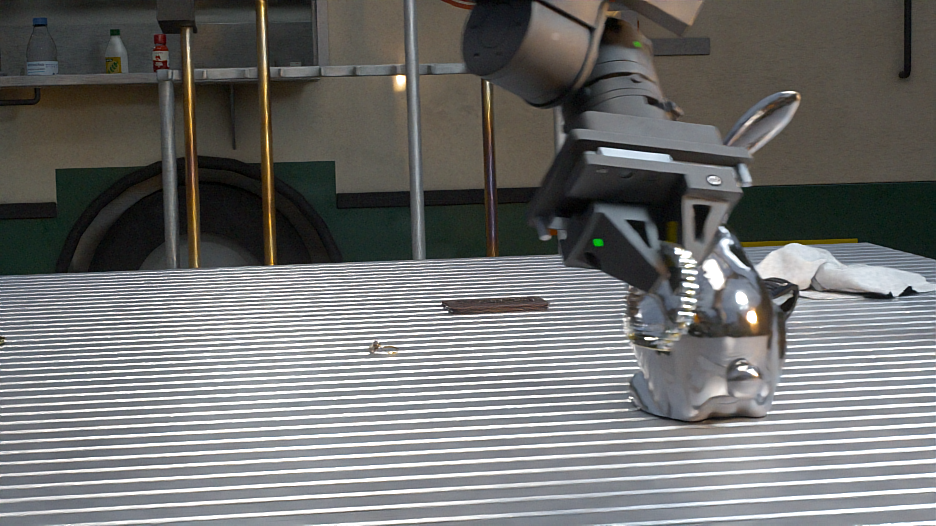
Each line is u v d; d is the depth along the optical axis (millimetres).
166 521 959
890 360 1416
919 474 1024
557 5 914
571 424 1199
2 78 4643
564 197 916
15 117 4950
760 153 5327
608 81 937
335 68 3051
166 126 3027
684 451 1106
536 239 5178
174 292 1973
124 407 1288
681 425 1178
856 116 5342
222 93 5016
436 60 5084
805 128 5331
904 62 5286
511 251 5172
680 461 1072
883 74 5336
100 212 5311
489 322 1681
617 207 896
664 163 892
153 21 7114
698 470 1045
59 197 4989
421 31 5070
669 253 881
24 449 1148
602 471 1048
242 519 954
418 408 1258
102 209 5311
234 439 1166
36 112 4956
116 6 7090
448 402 1279
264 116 3015
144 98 4990
